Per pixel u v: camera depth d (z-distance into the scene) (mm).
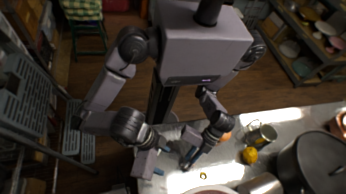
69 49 2104
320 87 2718
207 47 530
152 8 2634
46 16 1540
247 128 907
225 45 539
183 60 558
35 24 1324
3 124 659
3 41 746
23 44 1321
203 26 525
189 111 1985
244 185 675
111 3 2552
